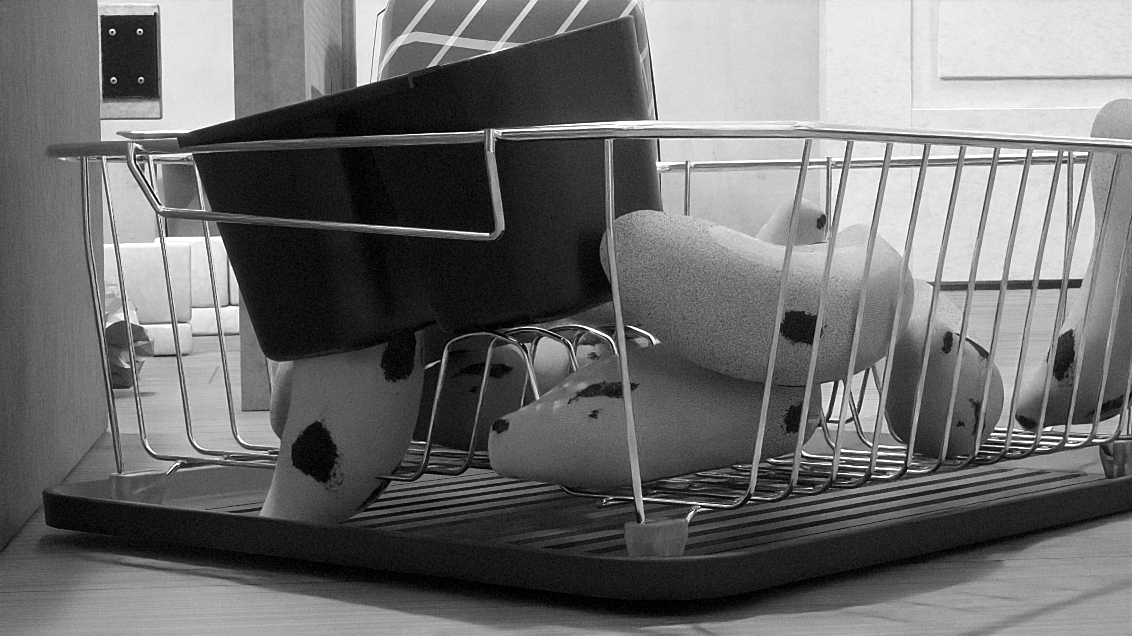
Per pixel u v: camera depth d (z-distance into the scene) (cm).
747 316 77.2
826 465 89.8
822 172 306.0
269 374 101.4
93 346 126.6
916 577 80.1
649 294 76.9
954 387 86.2
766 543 83.6
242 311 146.6
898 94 304.8
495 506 94.7
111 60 241.1
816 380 80.7
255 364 146.8
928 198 306.1
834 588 78.1
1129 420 104.5
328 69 209.3
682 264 76.6
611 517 91.5
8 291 91.4
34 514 99.7
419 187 79.8
